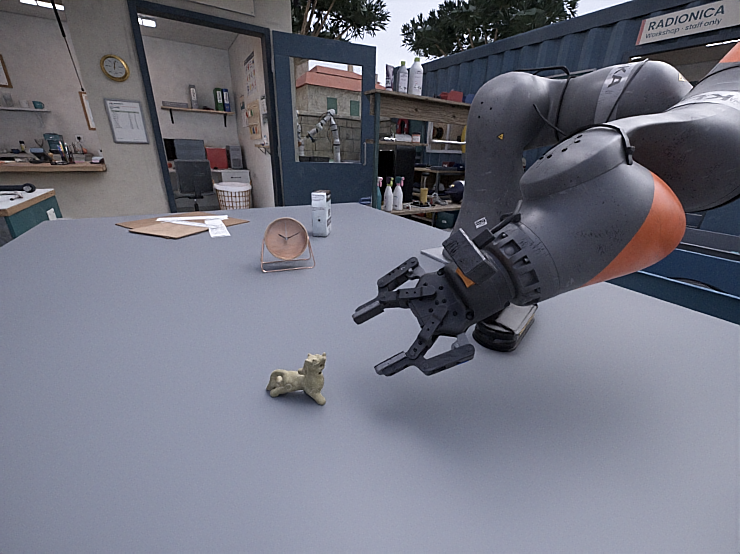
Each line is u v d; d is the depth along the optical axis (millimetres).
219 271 721
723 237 1830
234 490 263
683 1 2582
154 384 375
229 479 271
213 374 396
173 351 436
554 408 362
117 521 237
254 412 341
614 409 364
